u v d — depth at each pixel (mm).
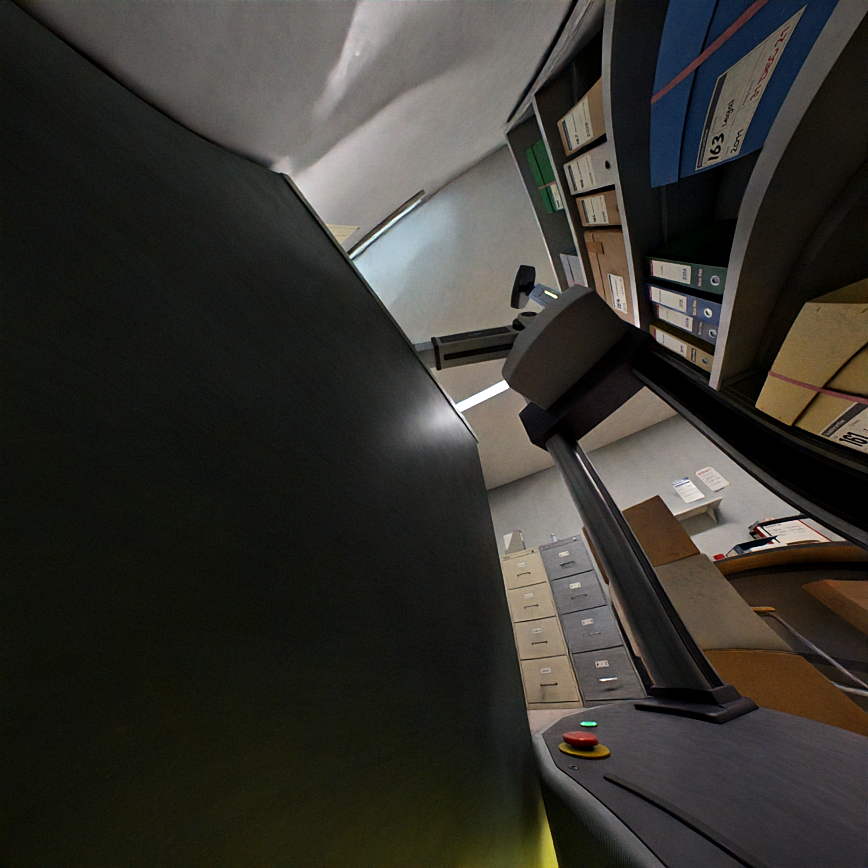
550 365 690
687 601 759
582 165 703
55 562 64
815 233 396
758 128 333
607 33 437
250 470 137
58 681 59
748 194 358
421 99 421
